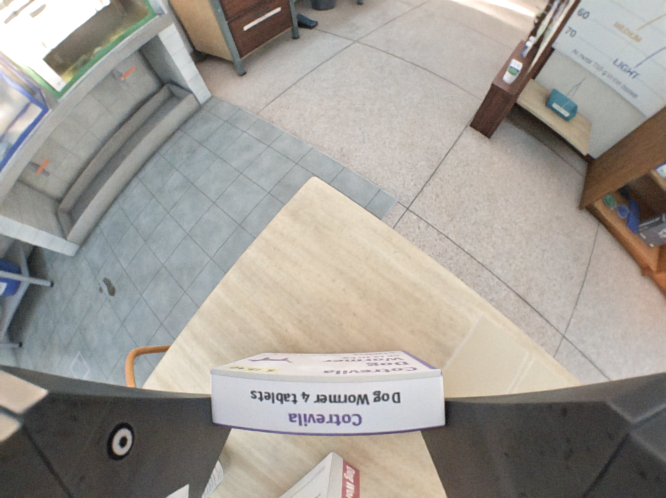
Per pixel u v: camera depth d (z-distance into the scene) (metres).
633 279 0.884
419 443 0.118
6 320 0.866
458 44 1.423
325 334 0.139
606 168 0.880
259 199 1.129
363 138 1.191
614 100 0.731
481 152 1.138
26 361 0.973
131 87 1.258
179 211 1.149
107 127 1.292
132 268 1.086
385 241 0.151
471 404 0.057
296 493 0.102
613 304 0.867
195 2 0.935
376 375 0.075
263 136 1.232
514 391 0.120
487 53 1.392
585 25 0.594
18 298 0.898
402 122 1.209
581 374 0.802
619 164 0.778
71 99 0.694
